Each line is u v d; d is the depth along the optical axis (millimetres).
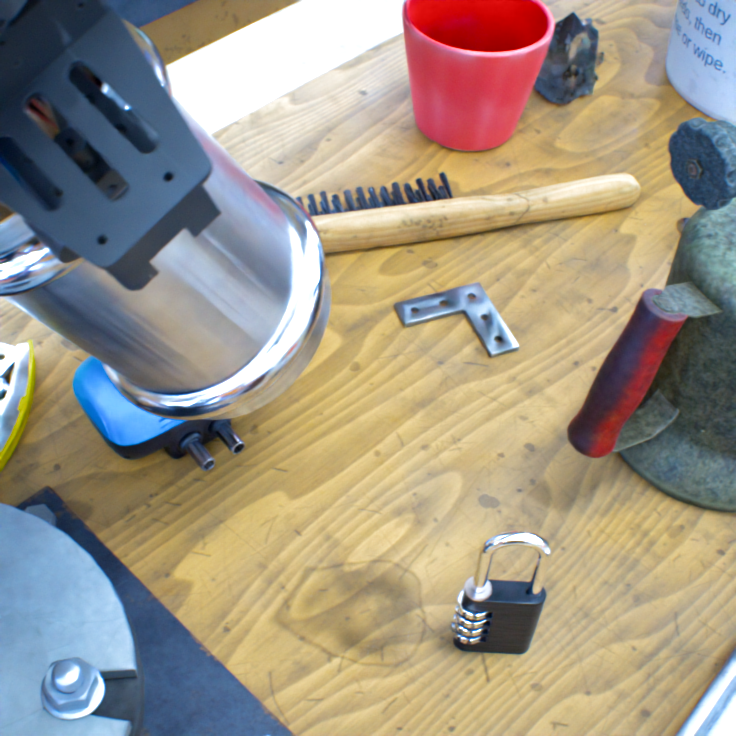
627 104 915
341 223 766
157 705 552
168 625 581
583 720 569
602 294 770
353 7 2581
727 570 631
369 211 774
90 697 446
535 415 699
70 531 615
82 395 638
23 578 486
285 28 2512
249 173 835
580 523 648
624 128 893
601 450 612
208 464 650
